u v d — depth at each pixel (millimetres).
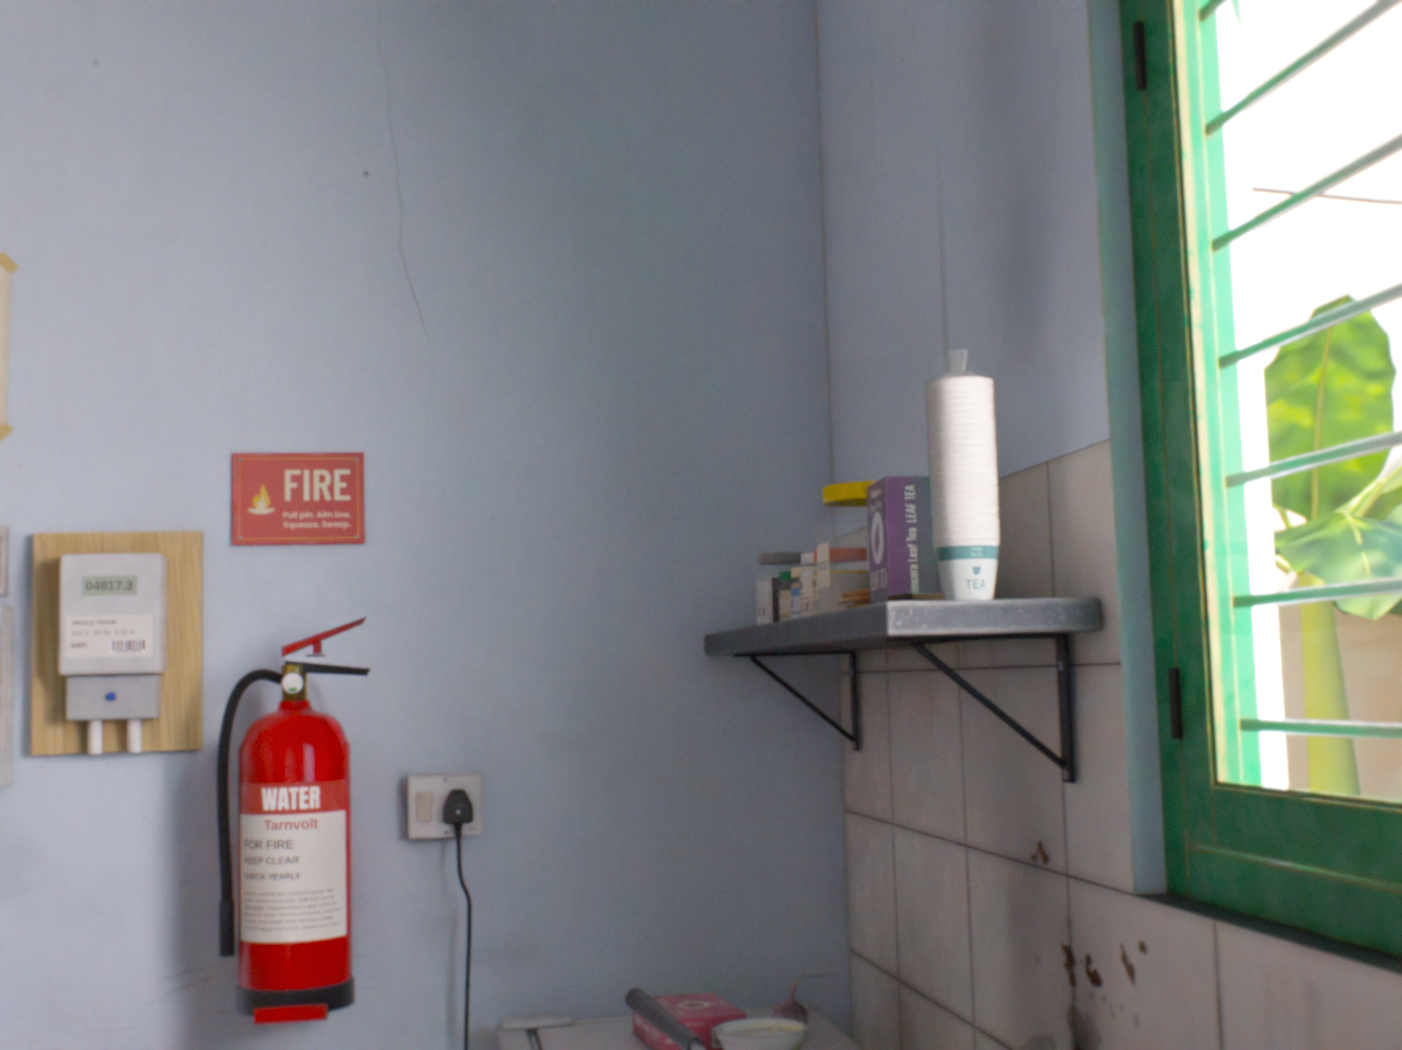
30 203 2309
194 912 2252
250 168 2365
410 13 2426
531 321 2410
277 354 2345
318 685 2309
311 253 2367
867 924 2300
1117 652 1461
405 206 2396
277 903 2107
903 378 2099
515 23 2451
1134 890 1435
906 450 2090
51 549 2247
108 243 2321
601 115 2459
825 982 2386
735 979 2365
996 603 1466
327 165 2383
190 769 2270
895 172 2124
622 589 2394
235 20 2382
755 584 2427
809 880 2397
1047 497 1621
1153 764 1450
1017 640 1707
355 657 2321
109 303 2313
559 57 2457
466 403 2383
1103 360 1484
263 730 2144
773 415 2457
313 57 2395
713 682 2402
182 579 2272
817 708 2314
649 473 2417
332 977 2127
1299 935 1197
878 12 2194
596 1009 2329
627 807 2364
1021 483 1691
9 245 2299
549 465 2394
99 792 2247
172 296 2329
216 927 2255
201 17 2374
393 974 2288
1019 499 1697
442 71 2425
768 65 2510
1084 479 1530
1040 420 1637
